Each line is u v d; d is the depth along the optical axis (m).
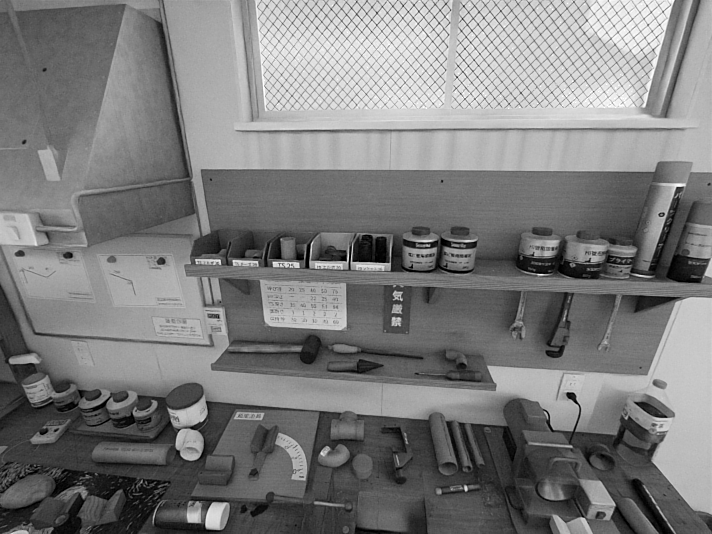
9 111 0.694
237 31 0.849
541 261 0.820
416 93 0.908
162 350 1.238
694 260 0.748
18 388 1.355
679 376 1.038
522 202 0.889
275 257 0.901
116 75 0.710
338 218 0.962
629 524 0.850
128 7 0.733
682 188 0.740
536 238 0.819
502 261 0.942
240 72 0.875
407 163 0.901
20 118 0.687
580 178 0.851
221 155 0.950
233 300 1.104
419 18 0.846
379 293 1.034
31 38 0.734
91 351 1.281
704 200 0.774
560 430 1.163
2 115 0.694
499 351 1.060
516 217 0.904
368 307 1.056
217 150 0.946
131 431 1.155
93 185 0.665
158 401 1.263
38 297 1.201
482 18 0.847
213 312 1.111
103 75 0.692
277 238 0.912
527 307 0.995
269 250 0.855
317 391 1.224
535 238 0.819
